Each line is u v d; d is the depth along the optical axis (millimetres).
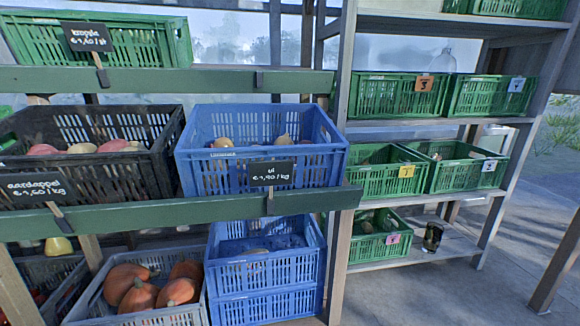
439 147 1363
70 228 513
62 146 729
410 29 978
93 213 519
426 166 1039
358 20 827
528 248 1508
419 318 1064
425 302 1139
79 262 956
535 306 1097
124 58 745
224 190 641
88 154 473
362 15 752
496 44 1164
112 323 723
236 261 750
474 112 991
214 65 987
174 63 718
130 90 718
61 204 526
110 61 693
